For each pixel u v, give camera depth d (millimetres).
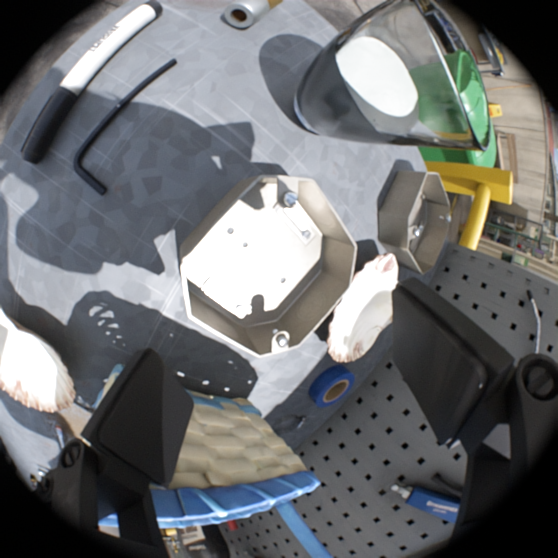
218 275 146
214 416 128
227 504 57
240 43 89
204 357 165
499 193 315
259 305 168
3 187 51
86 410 128
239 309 155
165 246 126
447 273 282
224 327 135
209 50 85
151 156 103
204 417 121
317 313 157
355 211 180
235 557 171
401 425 221
